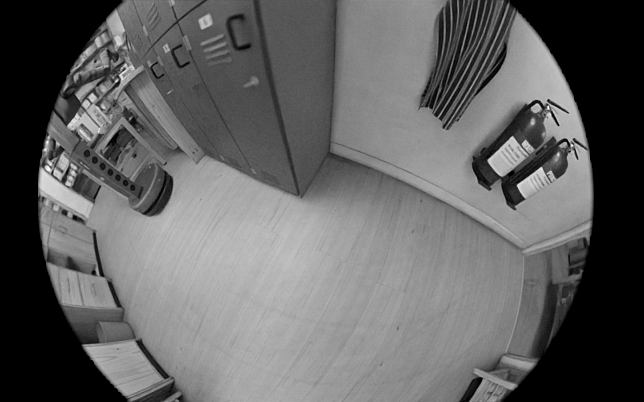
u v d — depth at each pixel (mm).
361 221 829
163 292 612
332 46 412
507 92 197
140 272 647
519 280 480
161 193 845
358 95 610
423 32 244
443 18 145
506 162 296
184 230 816
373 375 432
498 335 333
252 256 755
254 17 144
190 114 560
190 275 688
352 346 532
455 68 279
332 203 882
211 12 124
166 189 883
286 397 372
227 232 815
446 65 290
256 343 540
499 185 493
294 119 462
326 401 359
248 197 913
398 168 873
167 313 549
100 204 951
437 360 405
